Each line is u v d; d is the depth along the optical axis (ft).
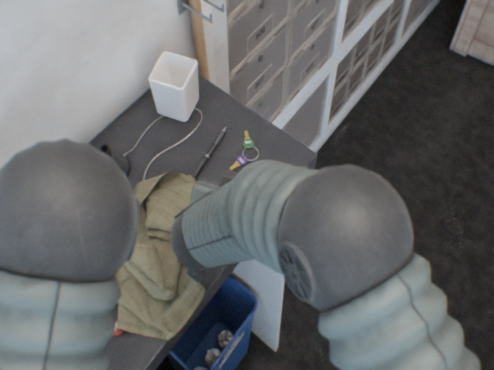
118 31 3.252
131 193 1.153
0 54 2.674
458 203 7.179
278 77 5.440
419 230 6.958
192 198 2.544
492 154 7.615
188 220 1.901
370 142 7.744
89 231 1.032
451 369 1.092
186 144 3.473
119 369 2.701
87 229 1.028
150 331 2.798
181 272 2.957
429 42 8.857
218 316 6.194
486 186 7.325
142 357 2.732
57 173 1.030
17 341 1.000
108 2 3.084
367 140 7.764
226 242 1.592
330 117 7.527
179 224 2.068
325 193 1.126
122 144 3.474
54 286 1.024
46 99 3.037
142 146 3.465
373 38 7.449
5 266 1.039
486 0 7.920
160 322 2.772
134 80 3.580
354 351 1.107
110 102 3.484
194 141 3.486
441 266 6.685
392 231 1.096
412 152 7.642
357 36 6.806
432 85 8.340
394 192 1.169
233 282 5.451
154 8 3.421
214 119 3.588
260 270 5.014
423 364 1.066
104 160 1.118
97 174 1.071
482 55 8.474
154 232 3.000
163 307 2.858
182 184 3.209
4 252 1.022
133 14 3.291
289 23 5.127
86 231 1.027
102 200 1.055
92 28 3.074
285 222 1.175
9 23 2.637
